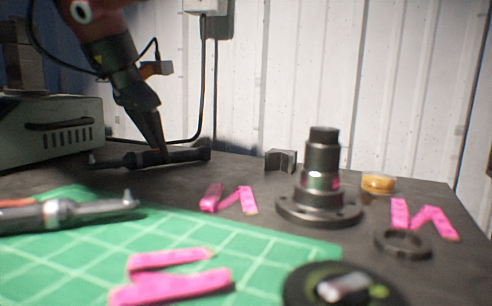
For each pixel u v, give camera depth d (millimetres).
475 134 667
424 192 589
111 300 253
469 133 669
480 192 684
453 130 668
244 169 679
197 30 841
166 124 931
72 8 475
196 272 313
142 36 902
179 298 268
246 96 829
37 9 1013
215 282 277
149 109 554
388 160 737
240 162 732
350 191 575
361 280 261
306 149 454
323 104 764
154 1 868
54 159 682
